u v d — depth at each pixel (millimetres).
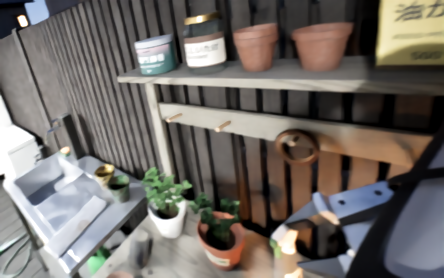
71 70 1401
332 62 399
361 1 445
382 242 101
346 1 461
